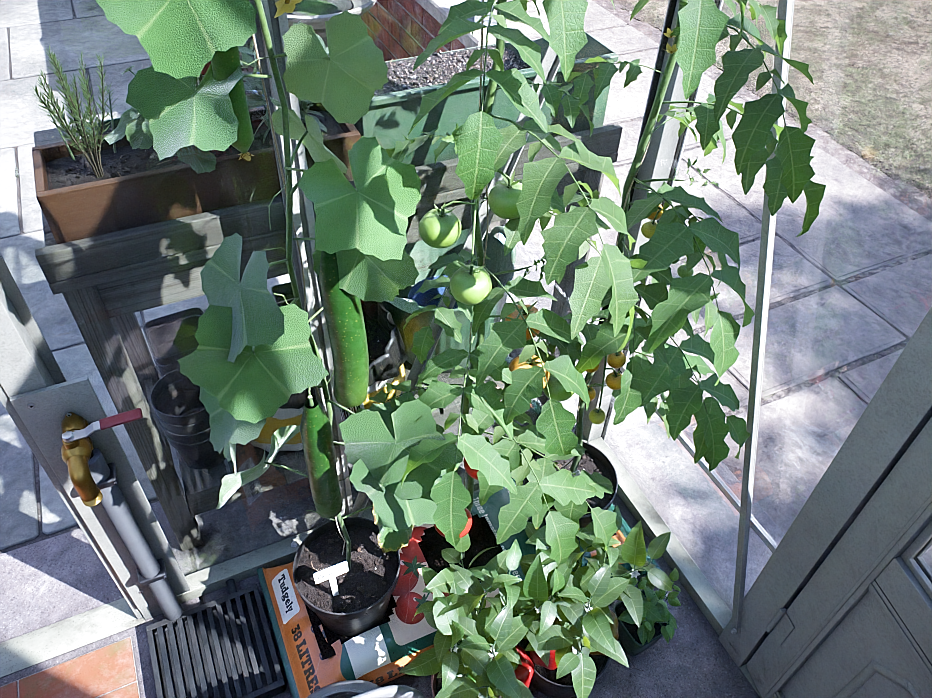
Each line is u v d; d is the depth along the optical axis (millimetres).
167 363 1541
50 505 1671
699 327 2322
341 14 627
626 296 721
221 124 619
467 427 1039
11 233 2387
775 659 1326
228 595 1494
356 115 688
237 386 794
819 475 1922
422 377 983
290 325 786
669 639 1493
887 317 2379
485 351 866
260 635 1438
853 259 2594
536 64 639
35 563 1570
